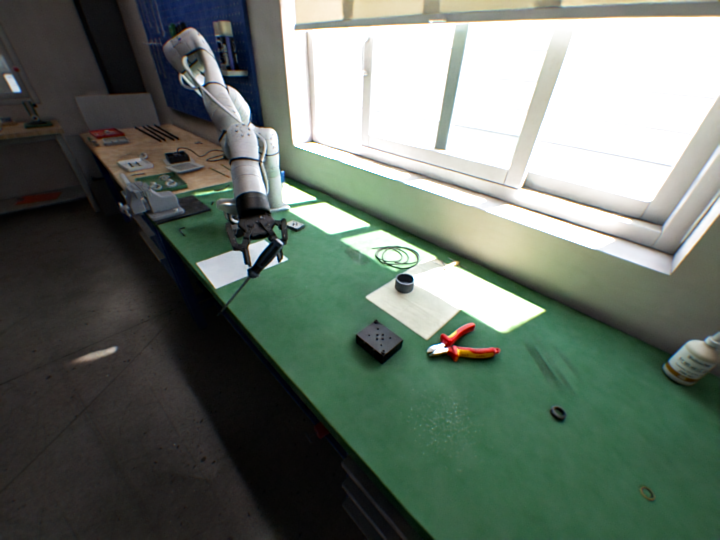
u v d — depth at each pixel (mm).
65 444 1276
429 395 623
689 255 652
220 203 683
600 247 787
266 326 766
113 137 2303
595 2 630
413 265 1010
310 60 1419
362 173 1295
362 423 570
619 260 752
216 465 1240
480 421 581
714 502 476
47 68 2787
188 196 1420
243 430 1363
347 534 1073
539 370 684
